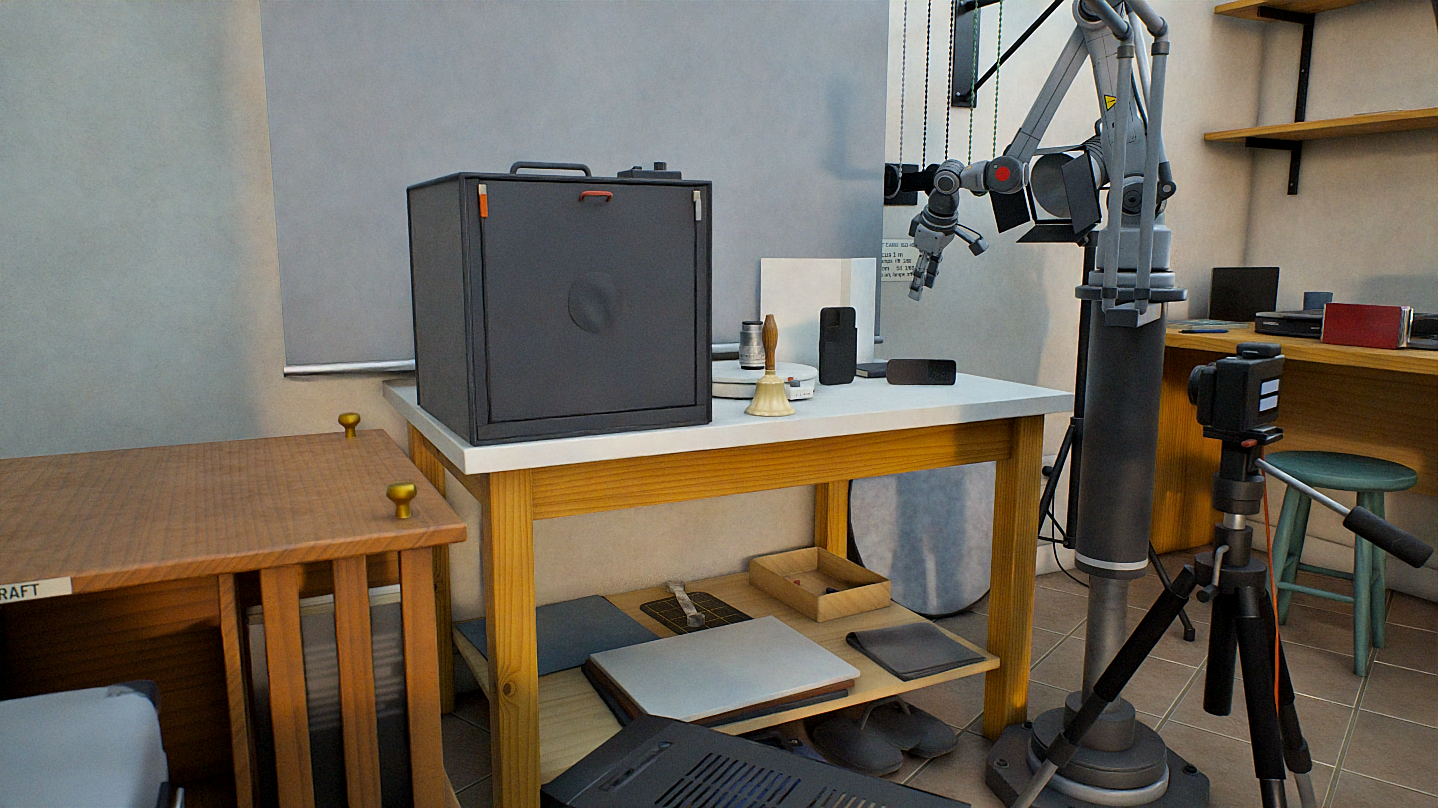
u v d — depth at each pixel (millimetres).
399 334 1804
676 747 1010
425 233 1465
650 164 1978
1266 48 2969
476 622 2028
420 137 1769
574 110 1890
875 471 1661
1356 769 1808
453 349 1358
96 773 497
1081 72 2657
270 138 1659
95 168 1673
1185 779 1687
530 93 1847
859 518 2440
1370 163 2726
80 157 1661
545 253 1305
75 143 1655
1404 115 2395
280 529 822
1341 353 2156
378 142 1738
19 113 1614
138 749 525
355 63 1701
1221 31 2882
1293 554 2430
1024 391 1797
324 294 1735
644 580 2280
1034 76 2584
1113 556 1600
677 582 2321
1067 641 2389
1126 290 1506
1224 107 2937
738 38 2024
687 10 1964
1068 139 2672
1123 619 1649
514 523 1361
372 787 856
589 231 1329
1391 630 2460
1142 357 1541
